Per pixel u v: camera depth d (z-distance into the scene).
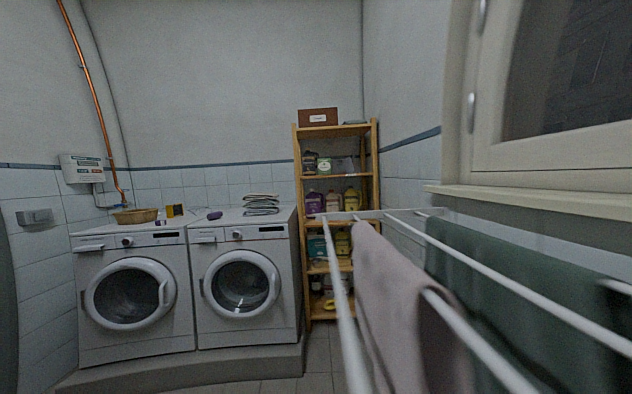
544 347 0.320
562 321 0.298
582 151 0.392
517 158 0.486
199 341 1.160
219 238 1.090
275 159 1.624
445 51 0.626
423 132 0.743
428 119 0.718
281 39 1.530
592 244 0.347
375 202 1.272
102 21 1.564
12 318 1.124
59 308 1.276
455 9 0.613
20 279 1.149
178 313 1.145
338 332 1.360
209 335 1.155
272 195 1.230
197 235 1.092
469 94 0.609
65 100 1.354
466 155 0.626
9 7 1.255
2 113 1.141
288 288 1.112
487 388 0.436
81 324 1.162
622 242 0.323
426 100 0.725
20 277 1.148
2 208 1.103
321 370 1.131
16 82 1.200
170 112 1.612
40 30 1.331
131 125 1.633
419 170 0.793
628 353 0.180
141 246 1.107
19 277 1.146
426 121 0.730
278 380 1.100
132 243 1.103
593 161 0.382
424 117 0.742
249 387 1.084
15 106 1.179
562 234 0.375
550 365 0.320
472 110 0.592
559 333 0.303
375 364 0.376
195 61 1.567
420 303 0.302
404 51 0.876
